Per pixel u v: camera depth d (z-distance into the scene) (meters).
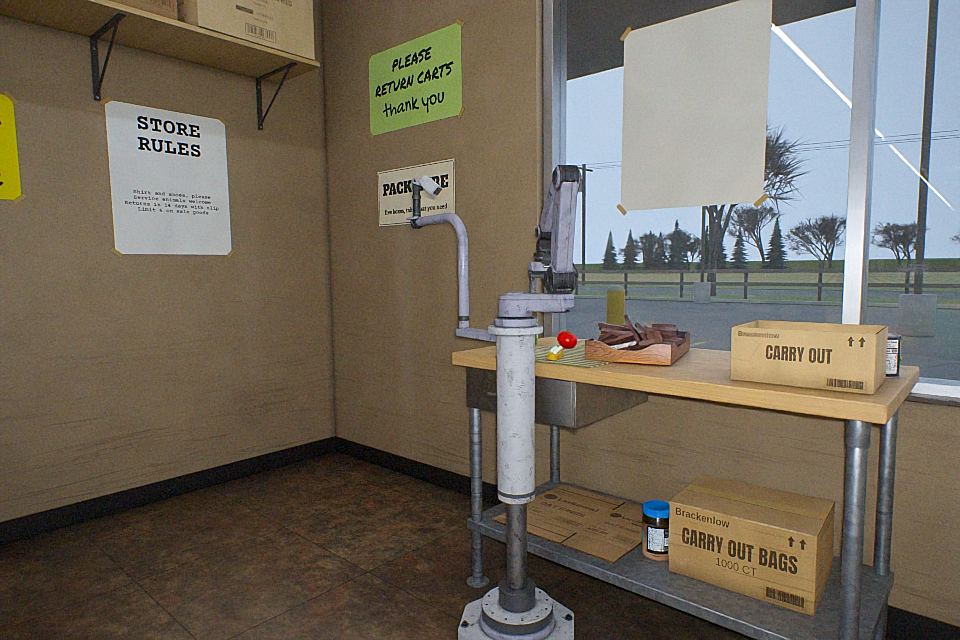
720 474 2.157
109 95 2.741
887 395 1.342
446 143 2.941
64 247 2.641
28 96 2.517
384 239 3.312
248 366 3.317
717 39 2.149
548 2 2.548
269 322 3.398
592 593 2.103
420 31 3.003
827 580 1.705
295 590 2.143
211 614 1.998
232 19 2.722
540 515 2.175
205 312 3.123
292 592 2.130
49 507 2.649
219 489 3.143
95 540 2.559
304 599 2.083
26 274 2.543
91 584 2.198
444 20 2.888
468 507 2.873
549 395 1.851
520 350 1.727
